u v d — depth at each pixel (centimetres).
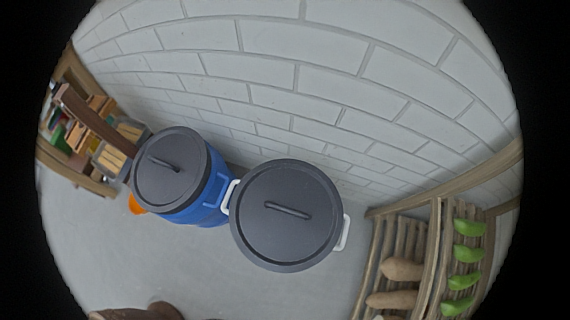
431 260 29.7
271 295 66.2
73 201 78.4
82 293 48.2
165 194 40.8
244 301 64.7
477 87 14.7
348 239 76.6
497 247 23.7
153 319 41.6
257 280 69.1
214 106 48.2
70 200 78.4
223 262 72.1
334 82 28.6
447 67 16.1
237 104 44.1
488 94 13.8
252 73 32.8
